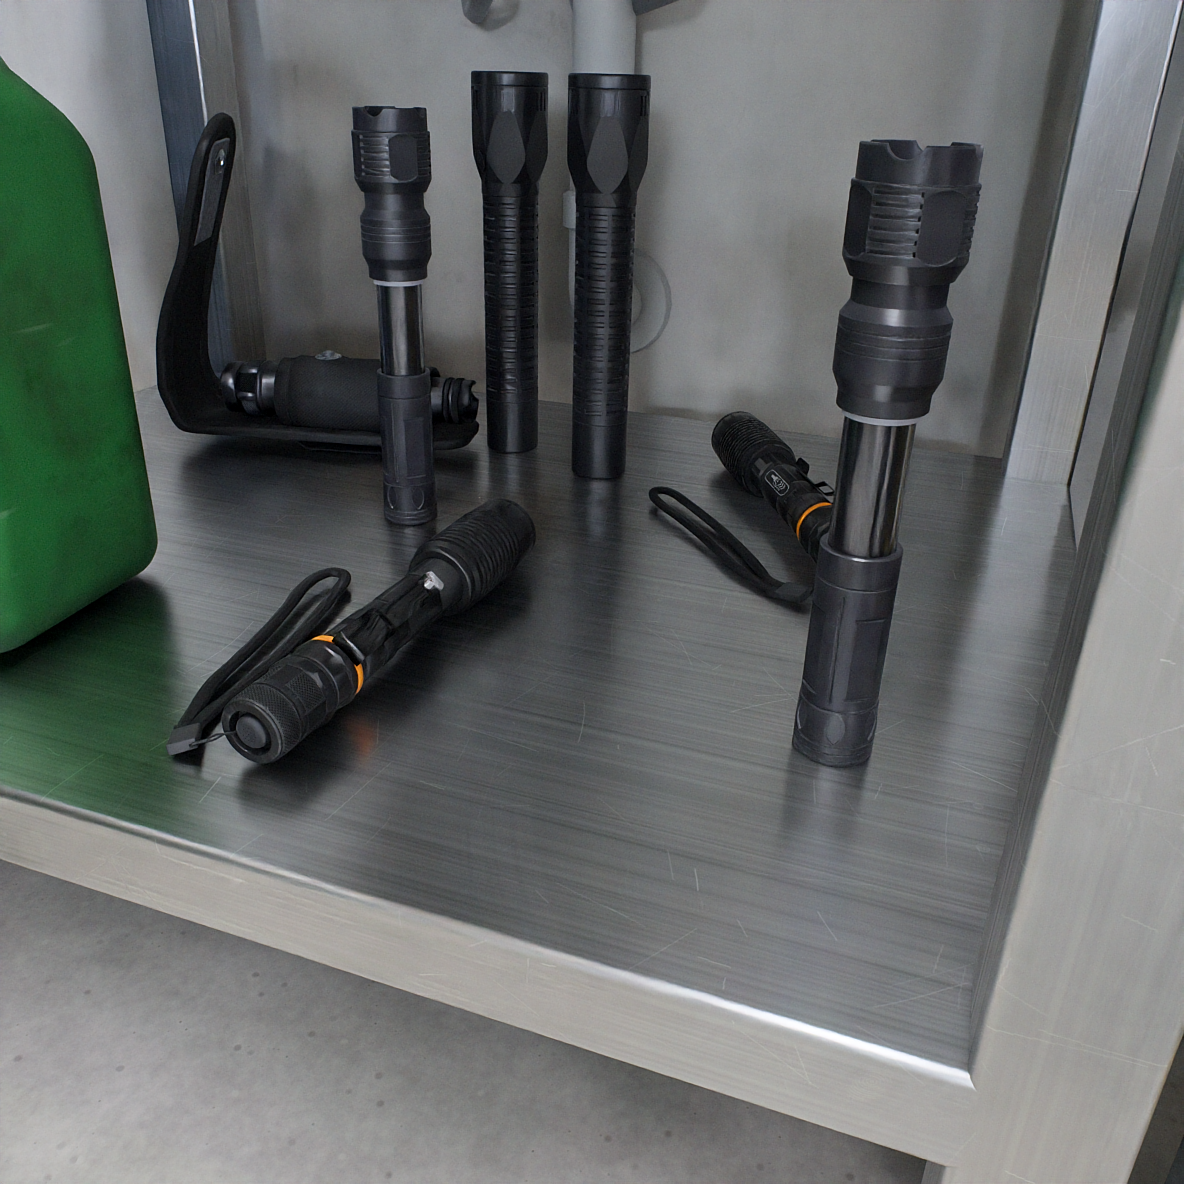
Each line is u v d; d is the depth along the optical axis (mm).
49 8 763
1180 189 164
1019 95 577
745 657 393
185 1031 478
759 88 621
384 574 450
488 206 546
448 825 301
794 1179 421
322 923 283
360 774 322
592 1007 260
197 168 529
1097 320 536
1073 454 566
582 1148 431
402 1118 441
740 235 658
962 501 546
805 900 277
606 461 560
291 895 283
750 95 624
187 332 595
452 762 328
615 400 549
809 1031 239
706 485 559
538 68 660
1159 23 479
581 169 500
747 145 636
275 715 311
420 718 350
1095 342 540
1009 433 576
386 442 485
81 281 374
